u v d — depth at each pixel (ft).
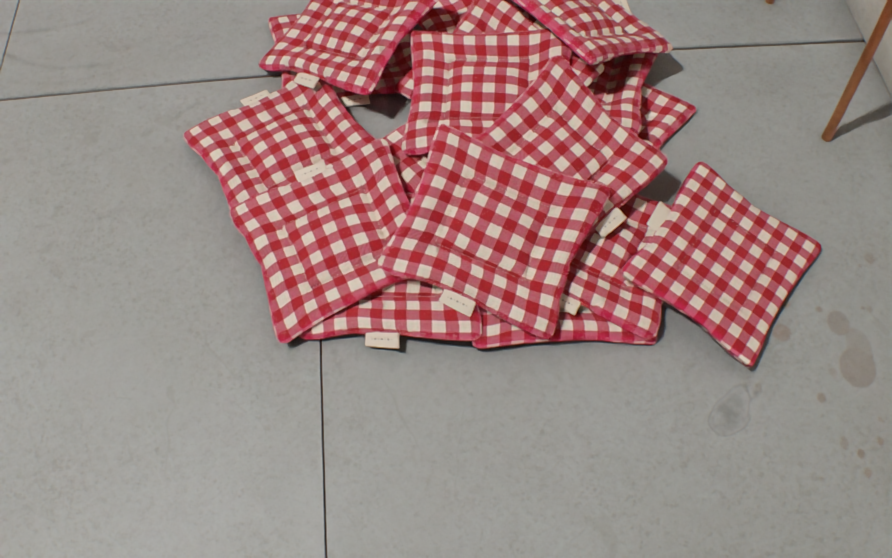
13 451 2.291
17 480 2.245
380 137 2.819
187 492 2.219
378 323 2.385
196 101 2.938
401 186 2.514
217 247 2.623
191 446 2.288
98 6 3.221
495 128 2.489
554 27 2.612
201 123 2.794
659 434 2.246
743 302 2.364
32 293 2.562
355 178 2.544
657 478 2.181
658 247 2.416
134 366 2.421
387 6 2.875
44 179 2.792
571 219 2.379
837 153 2.707
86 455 2.281
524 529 2.131
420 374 2.376
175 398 2.365
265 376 2.391
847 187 2.634
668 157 2.727
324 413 2.326
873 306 2.407
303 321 2.387
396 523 2.156
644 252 2.405
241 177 2.673
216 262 2.595
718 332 2.310
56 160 2.832
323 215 2.502
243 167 2.705
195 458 2.269
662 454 2.216
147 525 2.173
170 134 2.867
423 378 2.369
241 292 2.537
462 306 2.348
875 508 2.090
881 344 2.340
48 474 2.253
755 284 2.401
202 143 2.748
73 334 2.482
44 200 2.746
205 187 2.744
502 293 2.331
